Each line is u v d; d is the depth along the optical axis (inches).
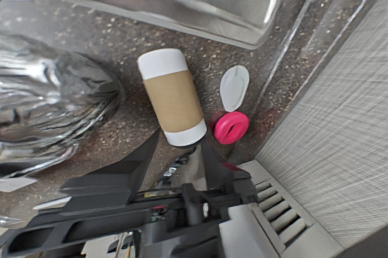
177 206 2.36
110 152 5.81
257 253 4.53
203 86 5.27
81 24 2.82
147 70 2.76
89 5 2.67
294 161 6.20
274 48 5.33
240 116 6.59
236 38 4.30
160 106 3.27
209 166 4.64
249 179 3.62
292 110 6.01
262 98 7.13
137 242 2.52
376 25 3.41
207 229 1.98
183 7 3.13
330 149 4.72
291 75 5.33
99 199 2.01
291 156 6.33
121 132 5.28
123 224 2.17
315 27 4.32
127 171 2.11
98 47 3.19
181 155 8.23
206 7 3.32
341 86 4.23
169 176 9.69
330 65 4.45
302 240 4.69
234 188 3.07
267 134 7.09
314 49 4.42
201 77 4.94
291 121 6.13
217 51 4.46
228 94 6.07
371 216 3.88
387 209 3.57
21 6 2.38
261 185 6.89
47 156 4.73
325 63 4.39
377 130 3.59
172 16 3.23
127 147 6.01
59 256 6.63
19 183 4.06
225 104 6.52
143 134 5.83
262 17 4.17
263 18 4.20
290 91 5.46
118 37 3.21
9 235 18.41
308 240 4.71
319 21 4.19
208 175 4.67
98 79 2.65
